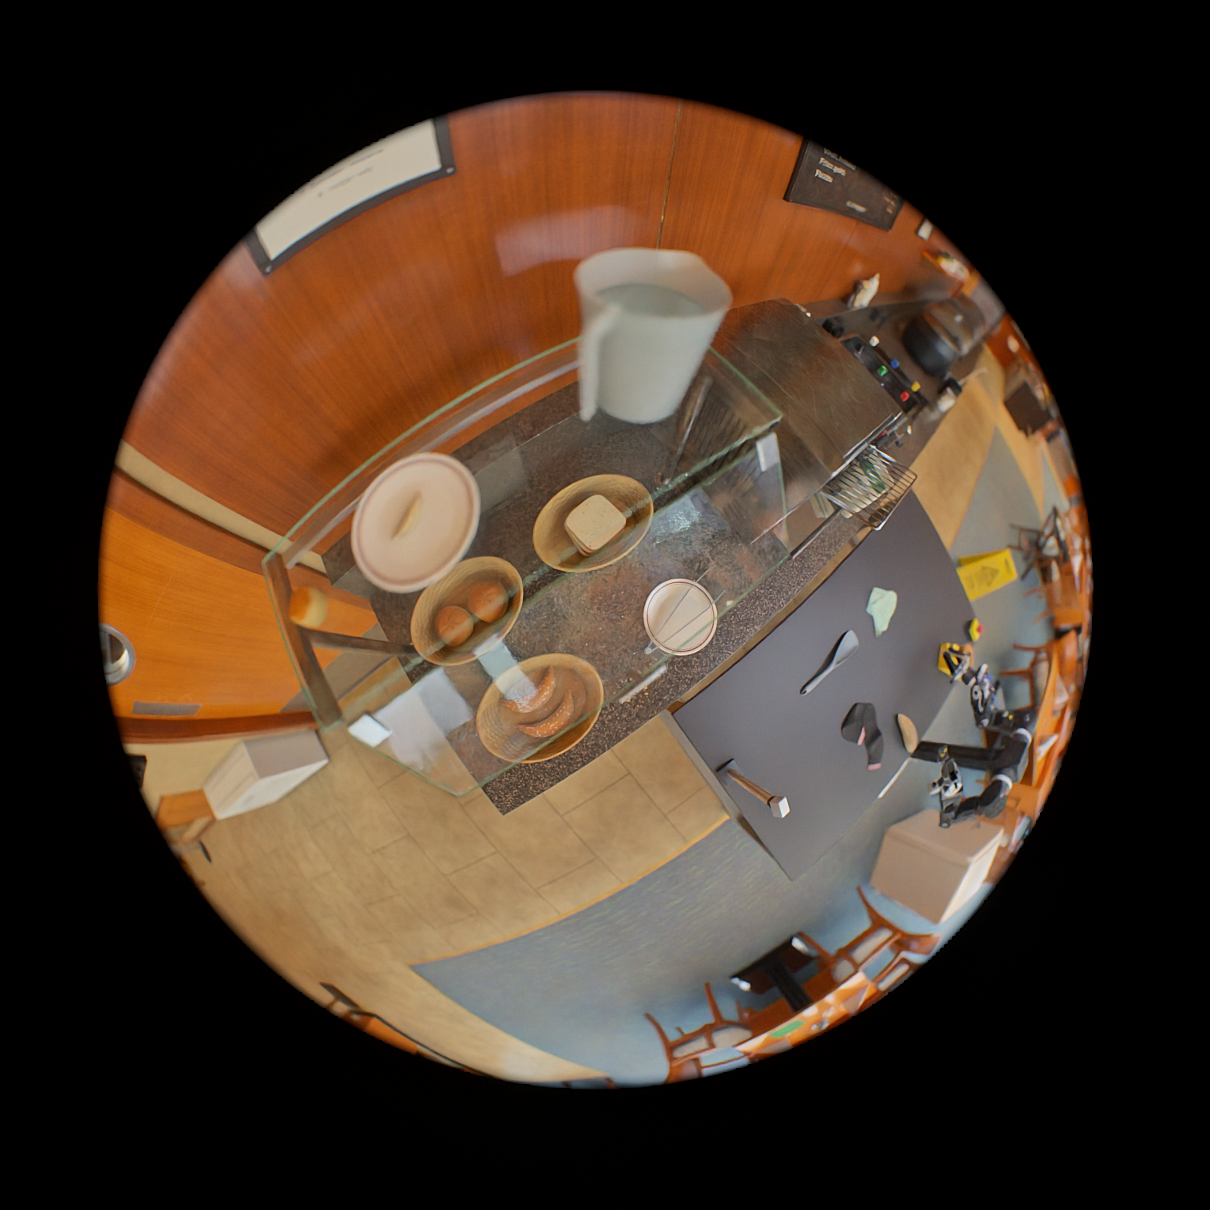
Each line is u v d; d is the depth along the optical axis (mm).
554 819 1517
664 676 789
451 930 1326
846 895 1363
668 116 153
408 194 187
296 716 1313
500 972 1259
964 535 1897
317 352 312
